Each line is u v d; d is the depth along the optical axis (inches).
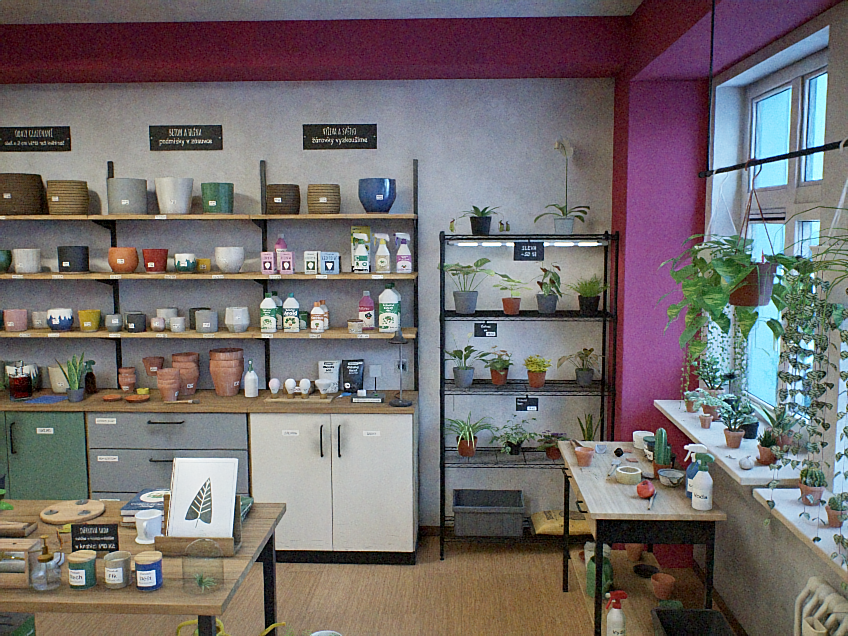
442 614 147.26
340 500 166.13
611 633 119.64
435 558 172.20
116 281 180.43
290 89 175.29
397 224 177.47
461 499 181.72
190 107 176.65
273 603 119.68
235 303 180.98
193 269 171.63
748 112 150.42
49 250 181.51
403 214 164.25
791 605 117.29
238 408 164.45
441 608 149.58
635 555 149.88
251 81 175.46
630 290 161.20
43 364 184.48
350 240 178.31
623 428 164.31
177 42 159.75
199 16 155.55
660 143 157.82
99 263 181.34
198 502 103.21
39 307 183.05
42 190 173.06
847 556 84.16
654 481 130.33
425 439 182.49
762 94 144.79
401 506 165.70
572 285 177.26
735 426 125.60
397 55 158.17
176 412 165.62
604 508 117.88
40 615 147.28
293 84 175.14
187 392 176.20
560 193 175.20
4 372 181.77
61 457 167.74
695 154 157.76
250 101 175.94
